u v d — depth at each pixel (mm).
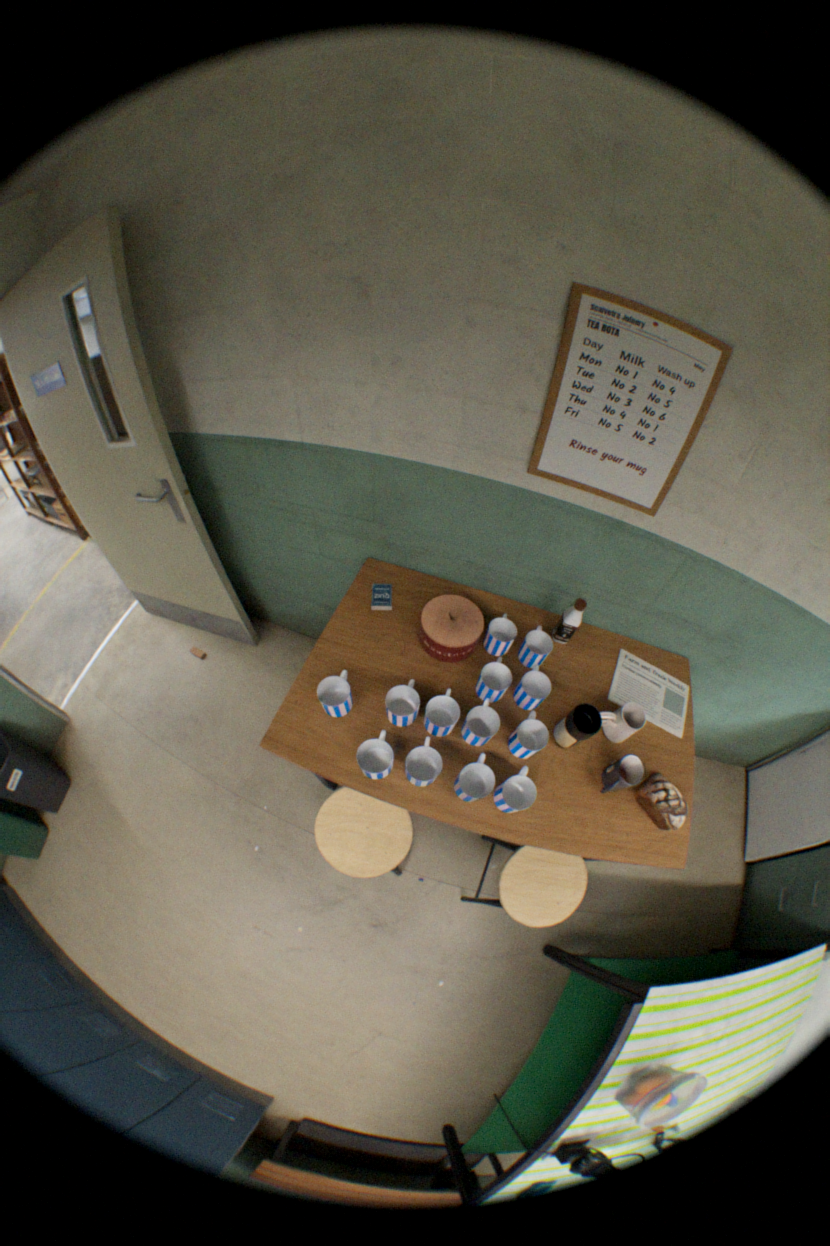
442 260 476
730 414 473
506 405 693
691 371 451
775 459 474
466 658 1010
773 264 171
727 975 362
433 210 387
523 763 832
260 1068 570
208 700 1657
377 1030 790
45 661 1679
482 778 804
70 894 905
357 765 822
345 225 443
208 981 839
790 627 736
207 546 1269
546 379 613
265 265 540
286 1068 598
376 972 973
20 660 1653
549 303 484
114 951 797
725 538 682
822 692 812
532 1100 387
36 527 2568
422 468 902
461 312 558
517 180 289
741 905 931
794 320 231
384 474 957
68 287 404
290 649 1862
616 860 668
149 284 581
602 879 1189
